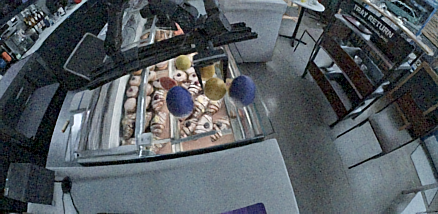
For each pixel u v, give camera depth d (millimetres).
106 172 423
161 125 736
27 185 253
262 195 385
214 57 449
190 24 408
